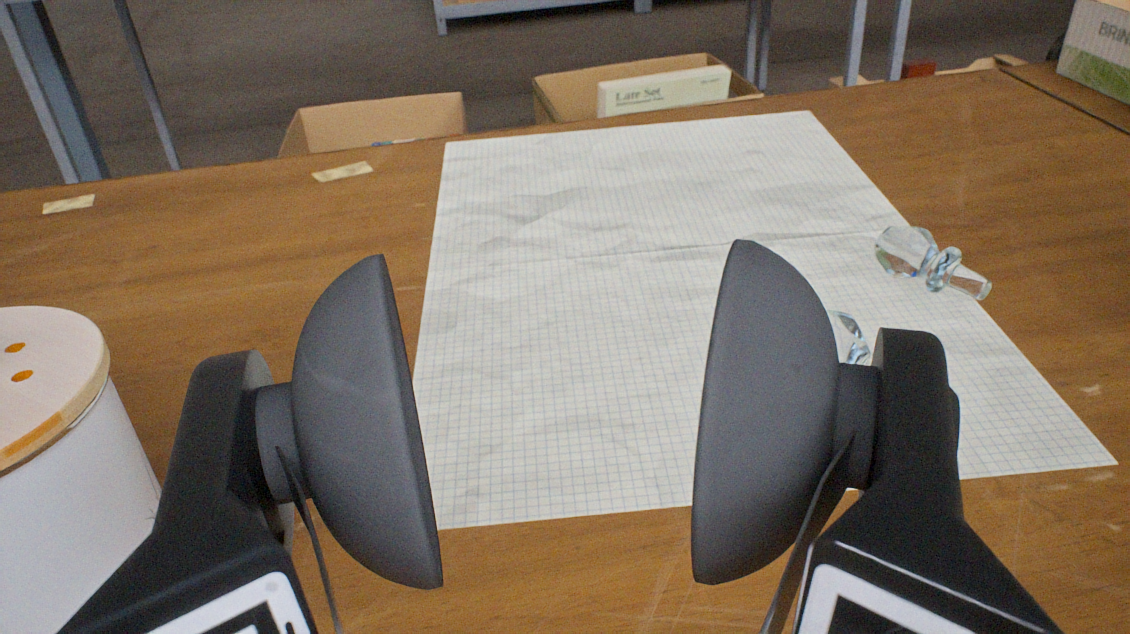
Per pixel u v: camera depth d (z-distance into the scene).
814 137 0.652
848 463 0.091
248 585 0.071
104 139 2.878
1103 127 0.633
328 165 0.672
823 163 0.611
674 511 0.344
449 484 0.365
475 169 0.644
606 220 0.560
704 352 0.432
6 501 0.230
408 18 3.978
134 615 0.067
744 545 0.086
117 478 0.262
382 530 0.086
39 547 0.241
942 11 3.486
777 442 0.083
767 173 0.604
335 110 2.351
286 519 0.102
